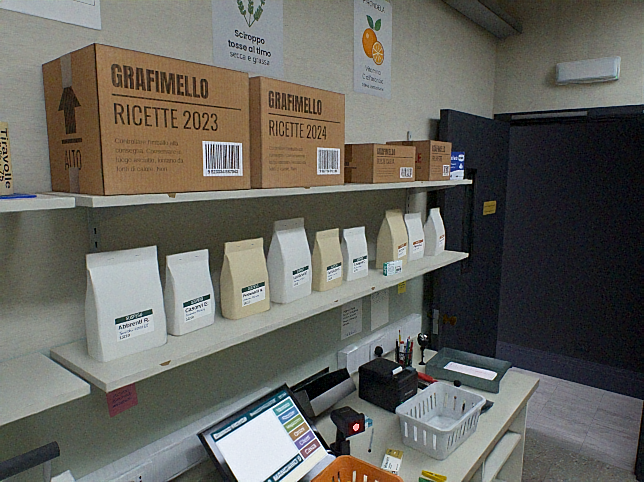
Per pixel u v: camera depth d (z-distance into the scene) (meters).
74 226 1.030
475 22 2.575
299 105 1.174
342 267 1.550
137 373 0.889
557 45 2.695
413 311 2.375
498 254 2.970
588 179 3.721
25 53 0.922
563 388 3.840
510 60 2.868
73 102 0.855
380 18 1.883
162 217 1.200
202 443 1.188
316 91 1.222
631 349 3.668
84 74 0.811
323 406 1.586
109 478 1.098
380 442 1.550
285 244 1.337
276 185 1.137
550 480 2.699
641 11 2.425
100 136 0.801
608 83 2.559
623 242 3.619
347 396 1.865
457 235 2.445
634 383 3.662
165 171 0.900
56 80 0.896
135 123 0.845
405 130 2.130
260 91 1.066
